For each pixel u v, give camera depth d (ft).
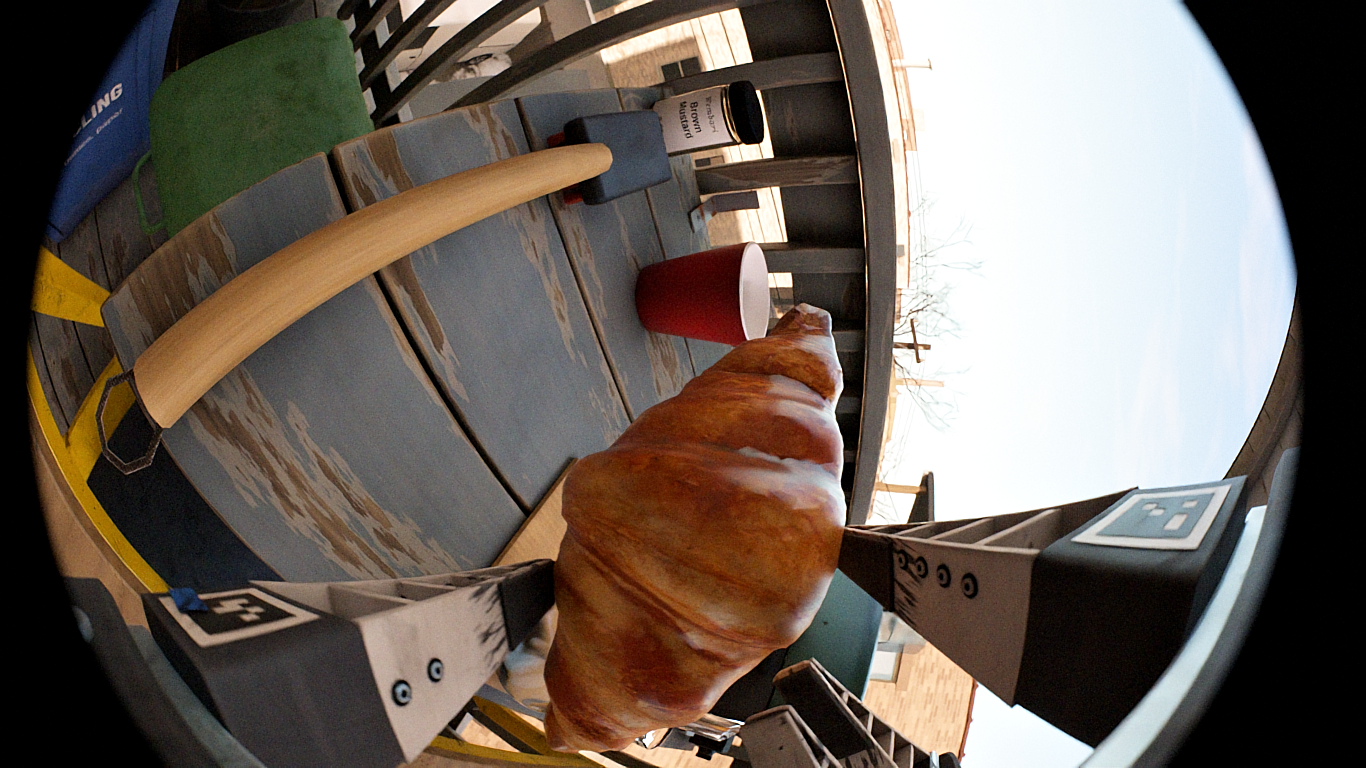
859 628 1.234
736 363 0.311
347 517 0.446
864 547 0.229
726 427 0.259
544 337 0.826
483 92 1.653
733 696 1.162
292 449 0.375
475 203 0.477
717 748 1.570
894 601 0.187
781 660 1.209
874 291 1.475
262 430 0.334
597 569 0.239
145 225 0.425
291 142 0.972
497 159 0.657
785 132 1.421
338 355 0.441
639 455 0.247
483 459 0.728
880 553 0.205
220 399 0.276
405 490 0.544
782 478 0.227
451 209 0.448
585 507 0.248
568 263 0.874
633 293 1.122
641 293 1.111
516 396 0.764
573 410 0.923
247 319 0.254
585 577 0.240
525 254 0.757
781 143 1.459
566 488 0.278
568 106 0.803
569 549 0.261
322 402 0.420
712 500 0.214
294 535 0.362
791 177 1.433
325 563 0.400
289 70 0.807
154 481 0.690
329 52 0.950
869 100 1.039
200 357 0.207
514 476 0.763
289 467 0.369
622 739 0.217
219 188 0.721
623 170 0.790
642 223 1.139
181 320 0.191
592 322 0.984
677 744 1.717
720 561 0.202
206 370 0.218
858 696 1.040
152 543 0.584
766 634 0.205
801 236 1.686
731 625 0.201
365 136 0.416
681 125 1.068
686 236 1.407
